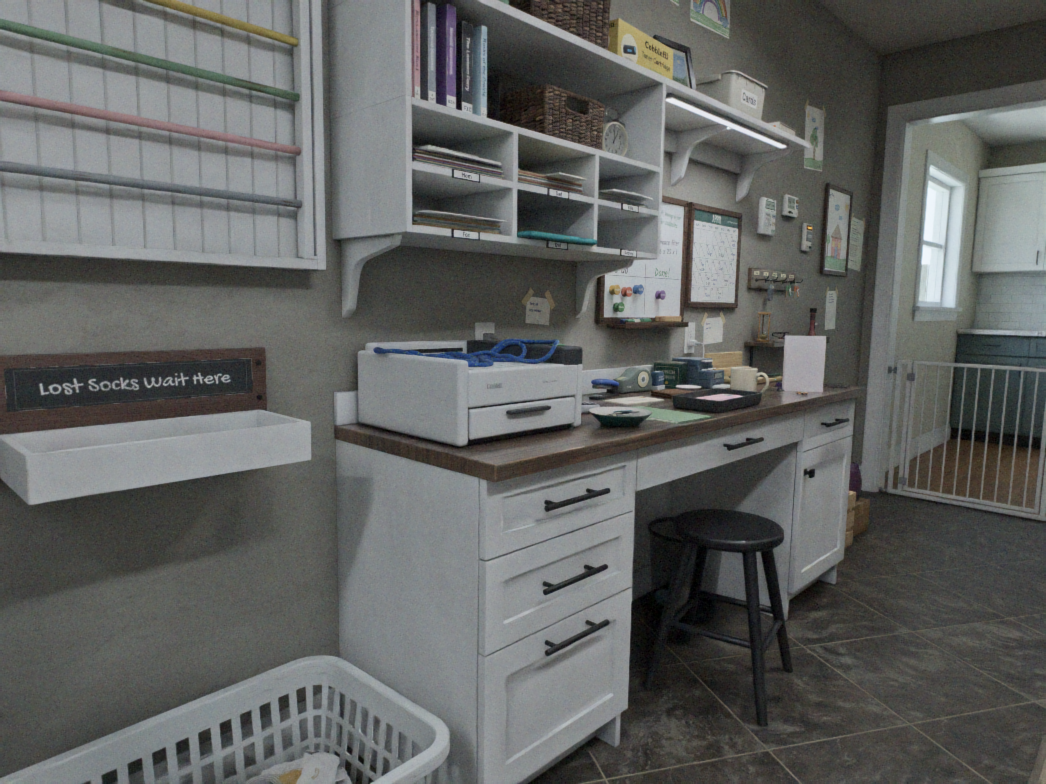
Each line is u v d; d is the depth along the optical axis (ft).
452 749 4.384
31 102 3.480
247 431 3.859
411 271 5.444
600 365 7.313
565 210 5.829
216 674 4.608
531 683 4.473
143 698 4.286
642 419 5.158
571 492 4.587
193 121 4.145
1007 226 18.162
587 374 7.085
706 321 8.812
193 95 4.132
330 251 4.921
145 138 3.968
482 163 4.773
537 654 4.448
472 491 4.060
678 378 7.680
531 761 4.506
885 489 13.006
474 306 5.955
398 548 4.634
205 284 4.322
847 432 8.238
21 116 3.548
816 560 7.966
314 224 4.632
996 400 17.873
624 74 5.935
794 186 10.323
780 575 7.574
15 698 3.799
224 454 3.777
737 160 8.887
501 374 4.479
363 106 4.533
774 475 7.536
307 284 4.817
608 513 4.868
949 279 17.770
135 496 4.144
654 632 7.250
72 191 3.737
